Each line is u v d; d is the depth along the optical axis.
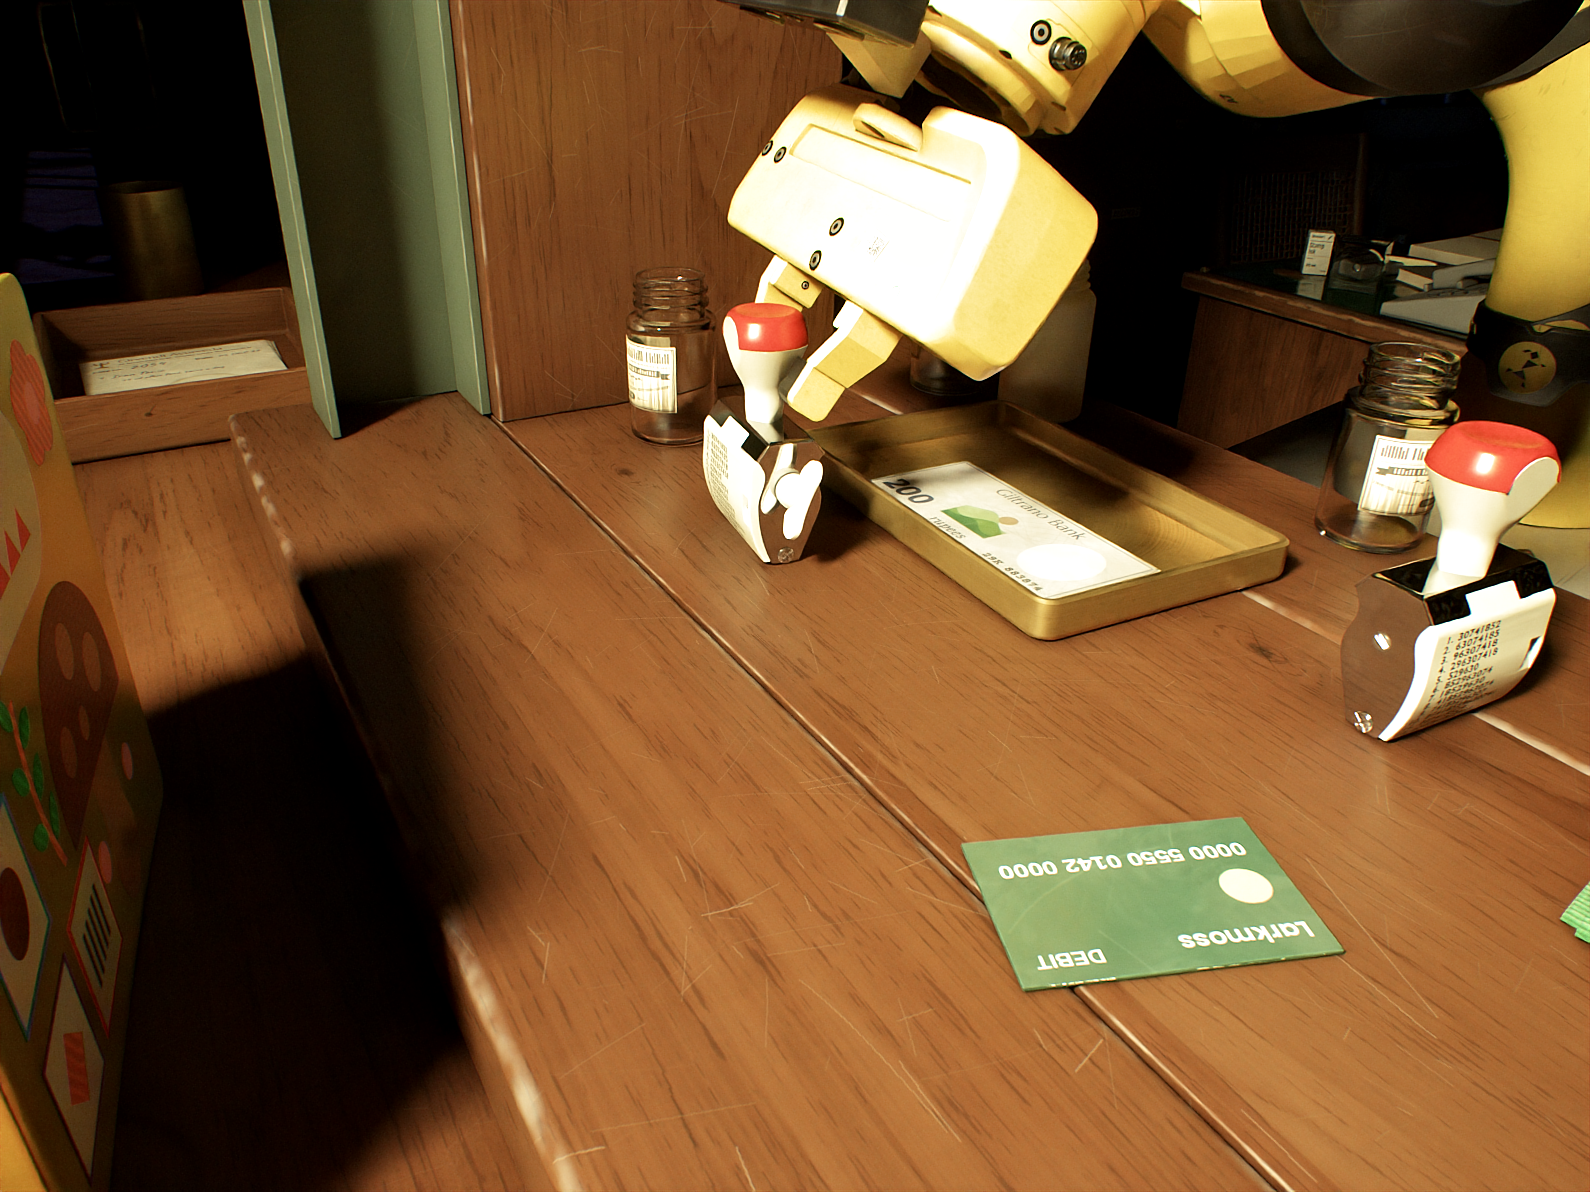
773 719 0.379
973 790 0.348
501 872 0.312
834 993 0.277
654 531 0.507
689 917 0.298
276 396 0.723
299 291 0.586
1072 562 0.475
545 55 0.559
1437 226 4.565
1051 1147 0.240
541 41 0.555
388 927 0.354
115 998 0.310
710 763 0.357
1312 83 0.401
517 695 0.389
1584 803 0.346
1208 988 0.280
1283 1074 0.257
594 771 0.353
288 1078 0.304
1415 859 0.323
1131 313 3.655
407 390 0.656
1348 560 0.494
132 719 0.380
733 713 0.382
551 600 0.449
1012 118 0.457
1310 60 0.378
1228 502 0.548
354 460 0.575
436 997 0.330
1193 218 3.574
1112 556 0.480
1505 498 0.337
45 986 0.255
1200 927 0.296
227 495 0.646
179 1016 0.322
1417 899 0.308
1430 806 0.344
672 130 0.606
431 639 0.421
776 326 0.448
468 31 0.537
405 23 0.578
